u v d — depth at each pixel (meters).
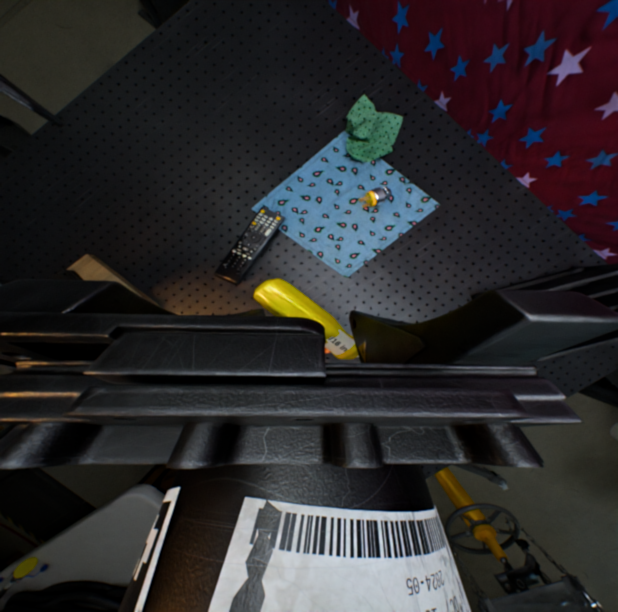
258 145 0.427
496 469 1.453
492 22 0.287
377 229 0.441
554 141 0.343
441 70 0.366
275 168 0.431
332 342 0.139
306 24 0.402
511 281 0.450
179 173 0.435
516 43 0.288
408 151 0.424
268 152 0.428
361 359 0.126
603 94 0.275
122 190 0.440
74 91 1.223
